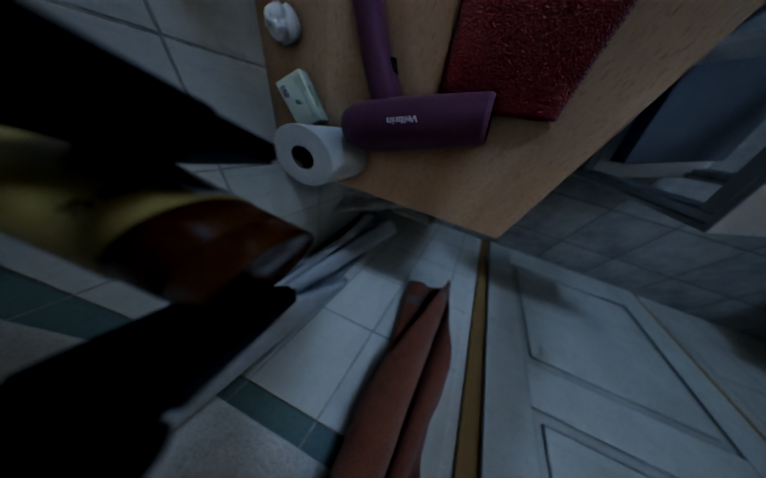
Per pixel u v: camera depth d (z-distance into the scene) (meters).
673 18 0.156
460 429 0.451
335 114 0.313
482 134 0.204
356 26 0.210
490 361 0.591
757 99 0.475
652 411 0.584
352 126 0.240
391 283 0.790
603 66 0.184
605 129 0.210
